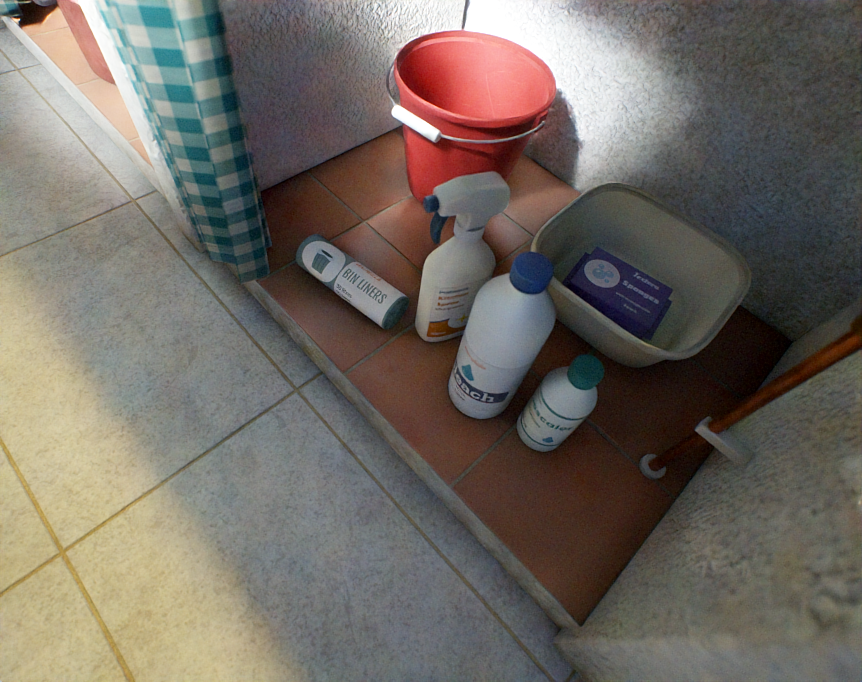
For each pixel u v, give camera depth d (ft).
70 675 1.714
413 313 2.416
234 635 1.819
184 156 1.847
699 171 2.485
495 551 1.990
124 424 2.206
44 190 2.912
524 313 1.557
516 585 2.012
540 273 1.481
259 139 2.528
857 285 2.253
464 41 2.608
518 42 2.831
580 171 3.005
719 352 2.477
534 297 1.539
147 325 2.492
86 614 1.811
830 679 0.810
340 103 2.744
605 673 1.619
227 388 2.353
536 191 3.002
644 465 2.077
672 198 2.666
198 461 2.152
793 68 1.995
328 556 1.999
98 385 2.293
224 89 1.612
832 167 2.081
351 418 2.336
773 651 0.880
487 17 2.892
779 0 1.918
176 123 1.733
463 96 2.827
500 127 2.203
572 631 1.790
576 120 2.836
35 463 2.077
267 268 2.316
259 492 2.108
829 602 0.831
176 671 1.745
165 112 1.699
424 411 2.140
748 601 1.022
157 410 2.257
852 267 2.228
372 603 1.923
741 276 2.367
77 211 2.851
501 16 2.819
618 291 2.412
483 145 2.315
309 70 2.459
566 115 2.863
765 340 2.550
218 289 2.656
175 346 2.445
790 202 2.263
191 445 2.187
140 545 1.949
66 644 1.758
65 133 3.196
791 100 2.057
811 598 0.874
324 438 2.269
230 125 1.709
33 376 2.284
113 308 2.525
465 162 2.415
